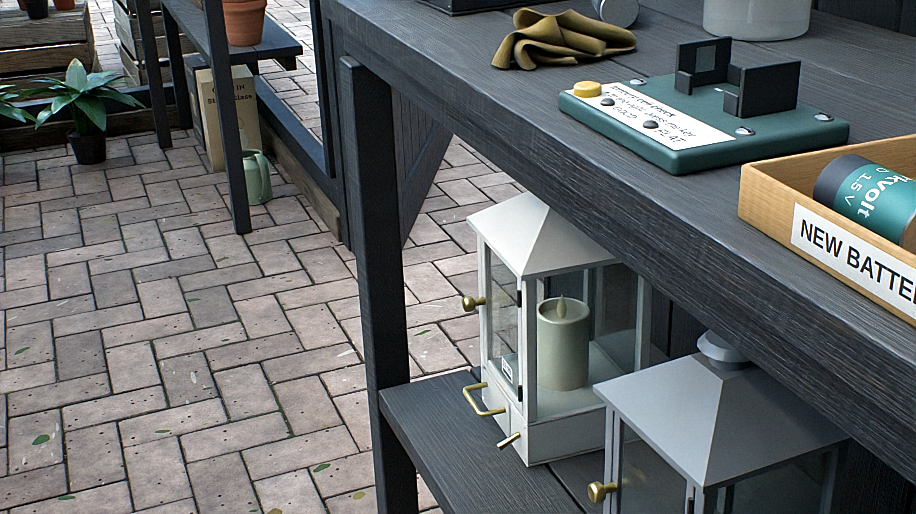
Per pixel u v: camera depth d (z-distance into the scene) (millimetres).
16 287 2681
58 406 2166
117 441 2039
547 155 650
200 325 2458
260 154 3112
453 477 1086
